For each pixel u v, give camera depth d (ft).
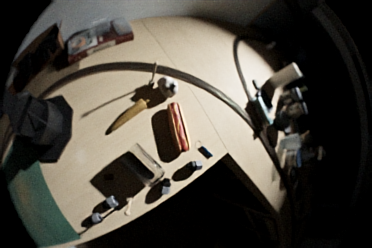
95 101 0.941
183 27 1.568
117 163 0.937
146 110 1.122
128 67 1.106
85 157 0.826
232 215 5.030
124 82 1.082
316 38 5.104
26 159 0.421
